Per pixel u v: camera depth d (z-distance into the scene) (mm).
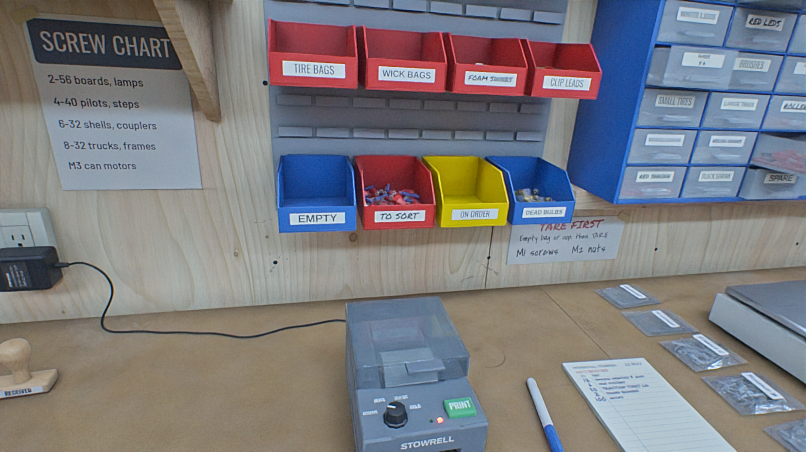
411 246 806
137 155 641
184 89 624
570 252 897
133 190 659
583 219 875
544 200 768
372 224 615
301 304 784
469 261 849
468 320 768
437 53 590
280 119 669
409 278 831
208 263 727
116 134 625
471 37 680
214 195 689
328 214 593
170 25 456
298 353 657
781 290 769
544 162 762
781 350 679
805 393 640
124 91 608
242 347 662
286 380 602
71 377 583
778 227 1018
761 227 1005
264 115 664
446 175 756
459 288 867
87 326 688
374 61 535
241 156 678
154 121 630
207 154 665
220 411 544
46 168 621
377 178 729
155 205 674
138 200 666
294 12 621
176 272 720
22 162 611
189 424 522
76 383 573
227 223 711
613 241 914
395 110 705
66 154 619
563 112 780
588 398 595
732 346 741
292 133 673
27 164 614
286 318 741
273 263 755
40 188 628
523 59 592
